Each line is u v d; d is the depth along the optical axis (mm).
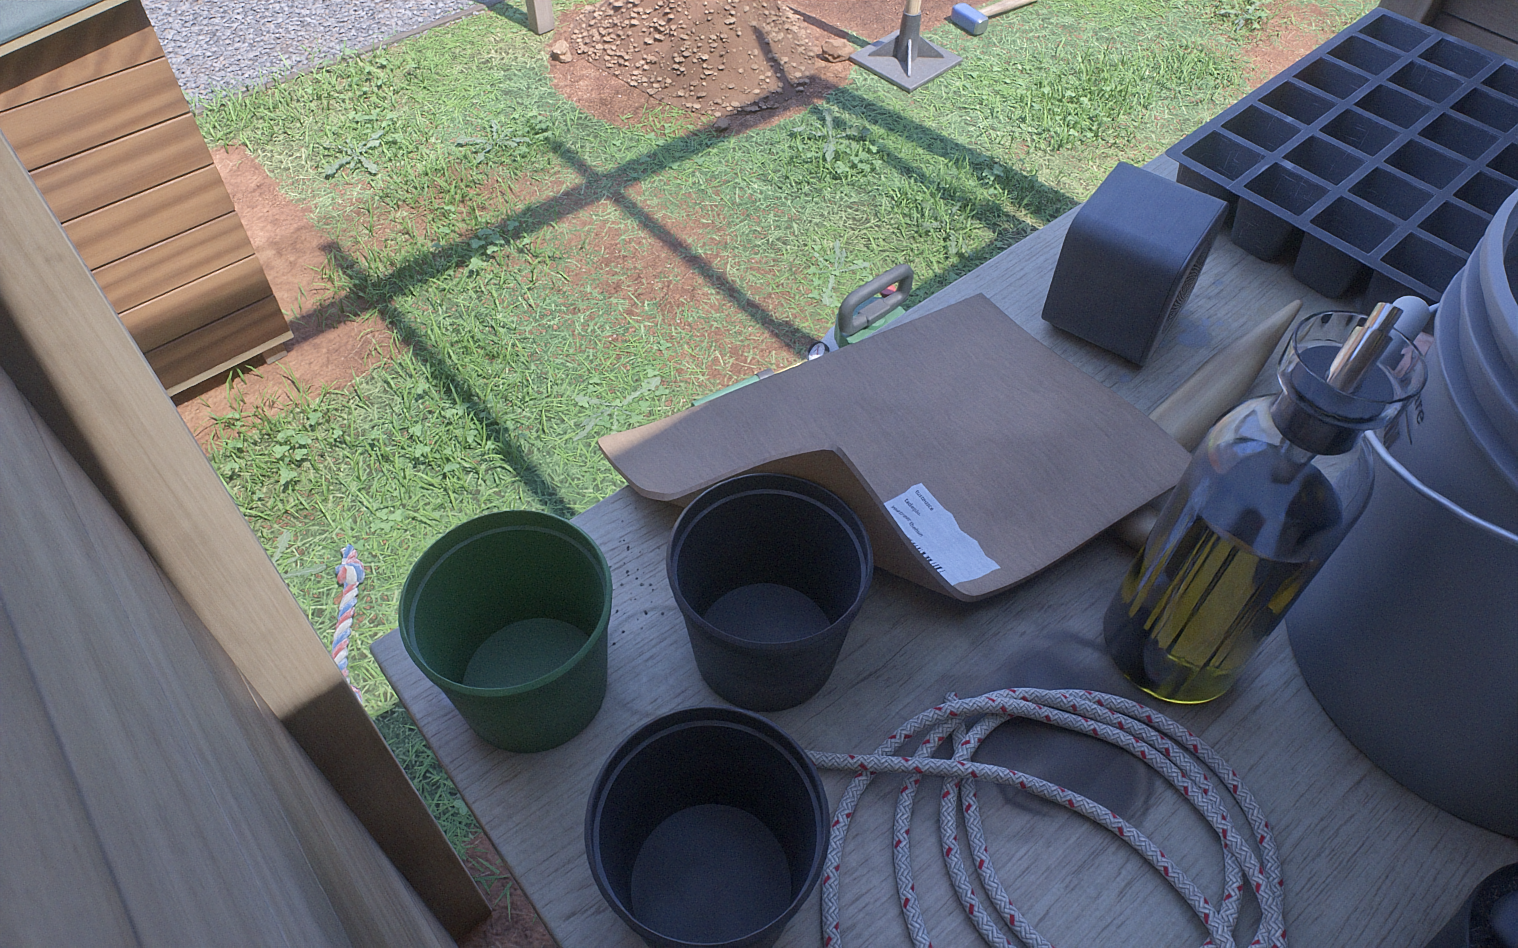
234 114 2407
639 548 604
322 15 2712
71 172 1468
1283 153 762
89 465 551
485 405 1834
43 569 322
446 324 1980
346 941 460
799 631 565
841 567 535
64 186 1473
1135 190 660
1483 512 411
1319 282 732
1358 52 871
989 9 2661
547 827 502
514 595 554
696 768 479
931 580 543
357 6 2745
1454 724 466
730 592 581
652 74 2478
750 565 572
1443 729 472
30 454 421
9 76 1348
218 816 356
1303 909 477
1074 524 582
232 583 670
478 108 2435
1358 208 726
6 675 228
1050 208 2193
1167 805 508
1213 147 787
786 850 487
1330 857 492
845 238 2133
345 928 480
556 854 494
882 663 557
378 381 1887
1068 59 2570
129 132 1485
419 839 1056
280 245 2124
